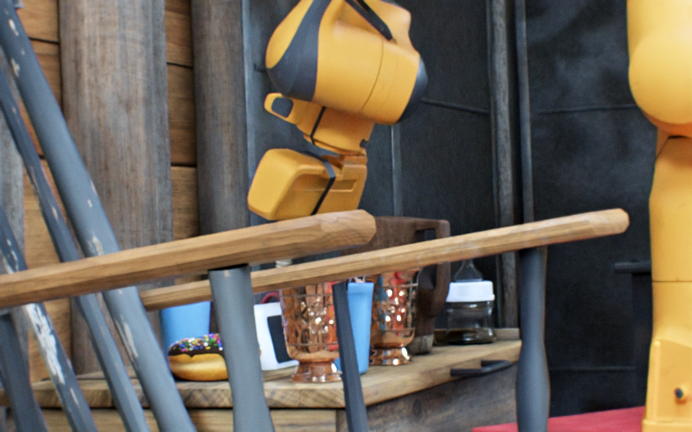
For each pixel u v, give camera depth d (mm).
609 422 1626
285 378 1783
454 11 3429
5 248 1495
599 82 3609
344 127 1907
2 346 1076
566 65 3637
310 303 1694
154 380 1554
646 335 2539
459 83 3441
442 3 3356
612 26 3597
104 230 1597
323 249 949
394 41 1835
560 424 1626
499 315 3635
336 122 1905
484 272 3554
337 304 1508
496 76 3728
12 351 1076
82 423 1450
